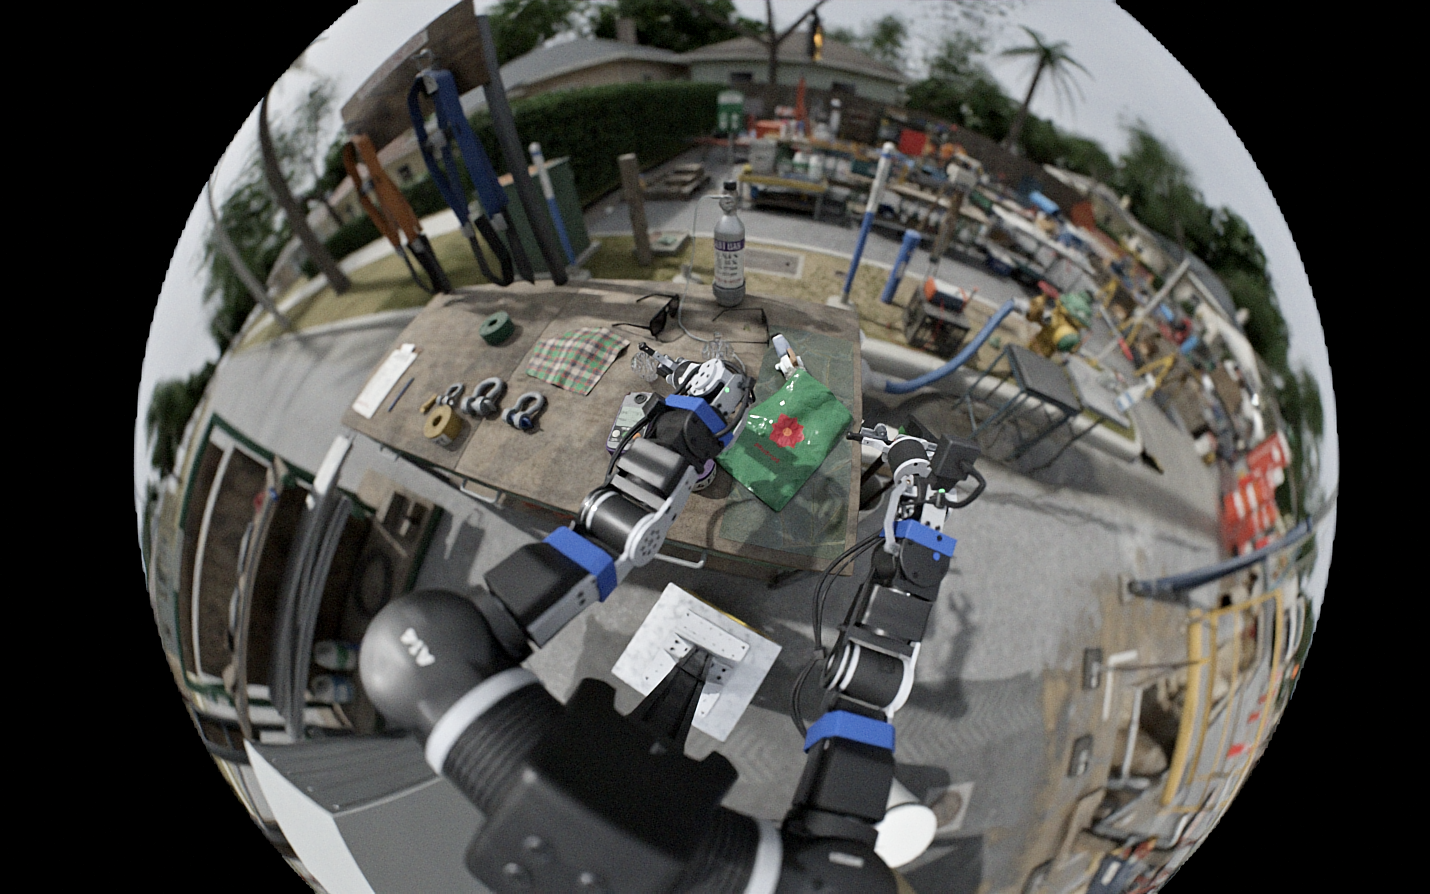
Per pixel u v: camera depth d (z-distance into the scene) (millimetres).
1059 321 1265
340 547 945
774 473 558
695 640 756
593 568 250
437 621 139
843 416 597
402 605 134
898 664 253
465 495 1342
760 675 726
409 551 1136
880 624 264
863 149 2209
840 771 158
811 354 703
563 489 539
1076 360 1146
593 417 612
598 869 61
